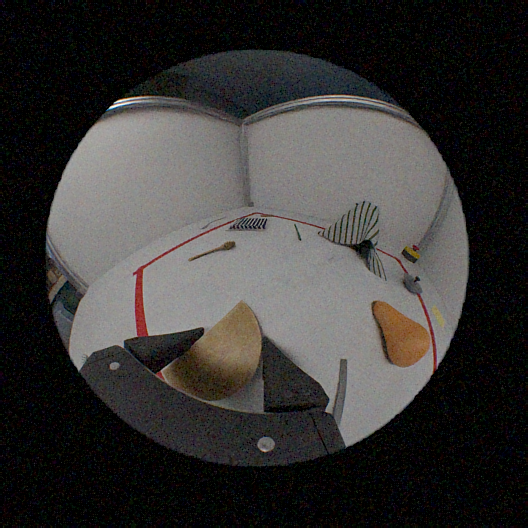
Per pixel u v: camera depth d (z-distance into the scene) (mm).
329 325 105
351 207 371
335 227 272
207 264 217
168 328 101
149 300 132
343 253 237
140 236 300
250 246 272
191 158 322
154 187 268
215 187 521
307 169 401
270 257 231
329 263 207
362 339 75
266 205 710
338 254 234
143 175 202
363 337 77
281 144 376
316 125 212
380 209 266
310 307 132
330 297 140
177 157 270
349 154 227
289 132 304
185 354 63
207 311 132
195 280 180
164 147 198
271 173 534
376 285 139
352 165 251
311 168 385
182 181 357
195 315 125
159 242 340
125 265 217
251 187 687
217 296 153
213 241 304
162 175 268
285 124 277
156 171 237
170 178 304
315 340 94
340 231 263
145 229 311
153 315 111
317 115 168
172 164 273
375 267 180
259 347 77
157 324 101
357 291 139
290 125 271
